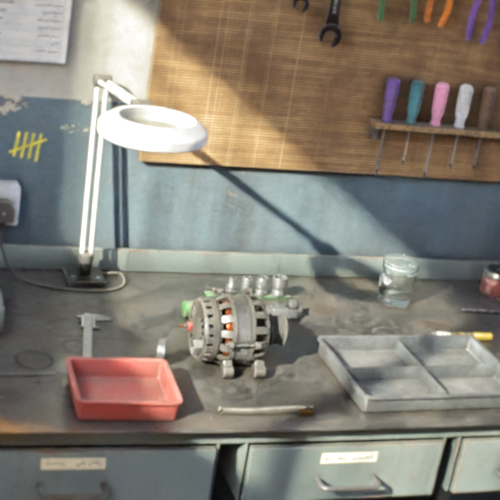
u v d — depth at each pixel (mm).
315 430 2084
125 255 2583
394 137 2678
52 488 1992
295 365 2303
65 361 2164
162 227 2610
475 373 2364
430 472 2228
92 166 2455
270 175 2641
